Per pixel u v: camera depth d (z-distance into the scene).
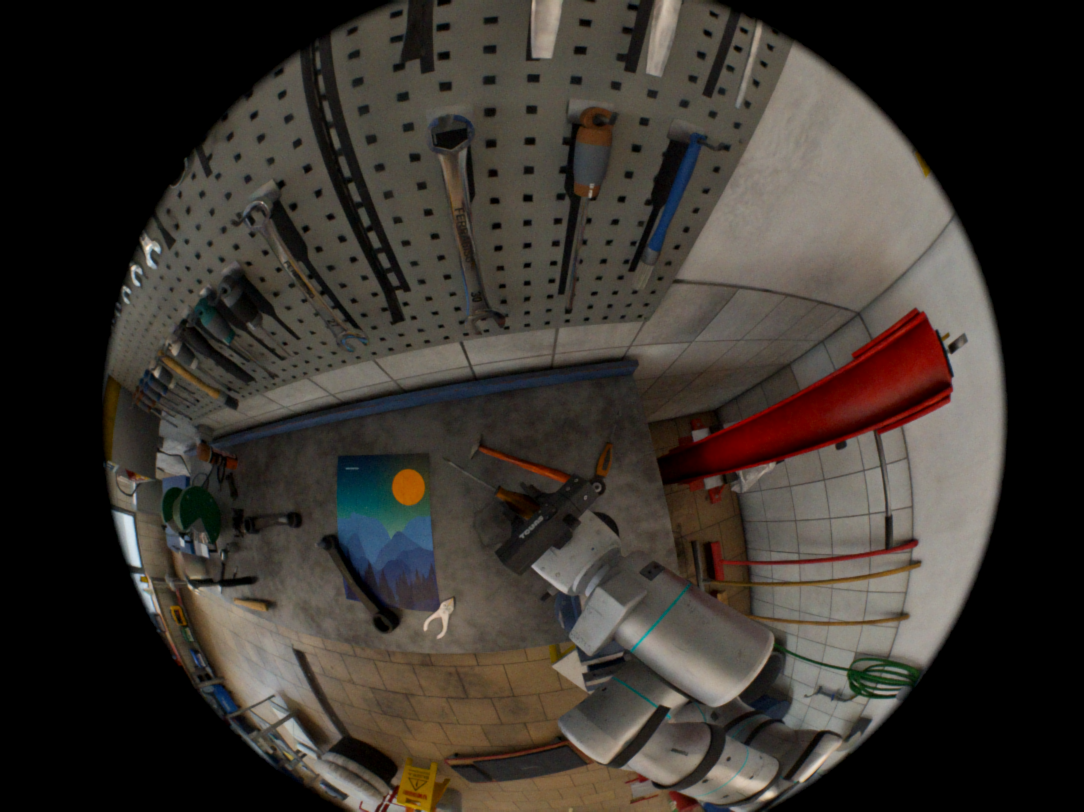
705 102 0.121
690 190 0.251
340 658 1.012
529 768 0.763
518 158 0.201
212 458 0.442
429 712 0.972
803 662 0.706
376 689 0.973
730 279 0.467
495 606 0.575
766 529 1.297
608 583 0.219
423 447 0.680
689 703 0.351
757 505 1.388
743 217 0.305
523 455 0.696
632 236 0.332
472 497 0.654
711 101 0.117
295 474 0.611
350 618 0.506
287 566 0.516
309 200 0.154
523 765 0.775
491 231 0.292
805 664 0.683
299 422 0.608
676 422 1.709
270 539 0.530
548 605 0.586
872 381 0.234
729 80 0.079
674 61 0.076
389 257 0.282
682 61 0.074
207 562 0.397
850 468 0.737
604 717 0.167
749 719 0.200
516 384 0.711
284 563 0.517
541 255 0.349
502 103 0.134
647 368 0.862
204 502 0.399
